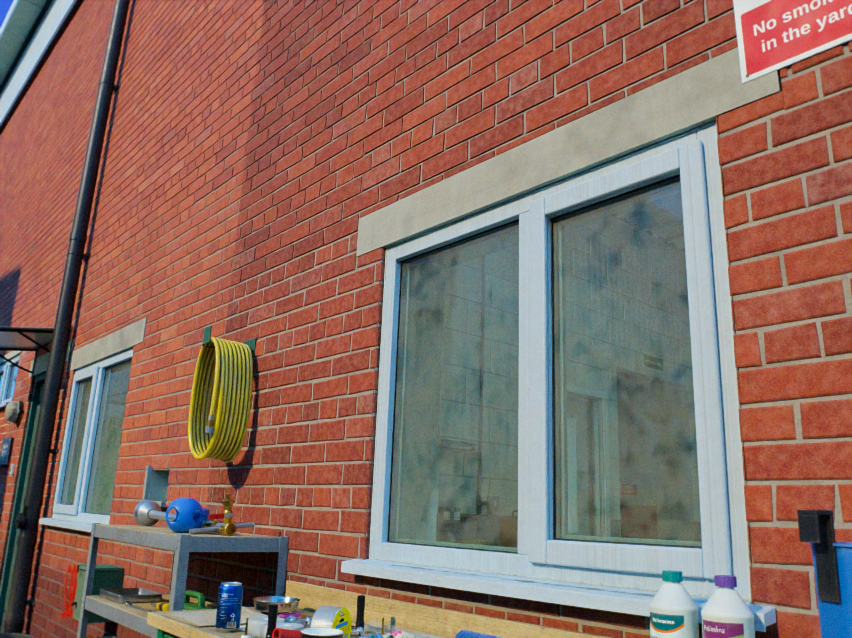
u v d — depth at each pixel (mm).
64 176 6612
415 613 1944
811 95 1432
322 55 3107
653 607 1314
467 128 2247
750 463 1378
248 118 3581
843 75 1389
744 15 1579
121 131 5386
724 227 1537
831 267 1337
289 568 2494
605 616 1544
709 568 1395
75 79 7198
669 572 1329
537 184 1963
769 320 1408
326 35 3120
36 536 4801
